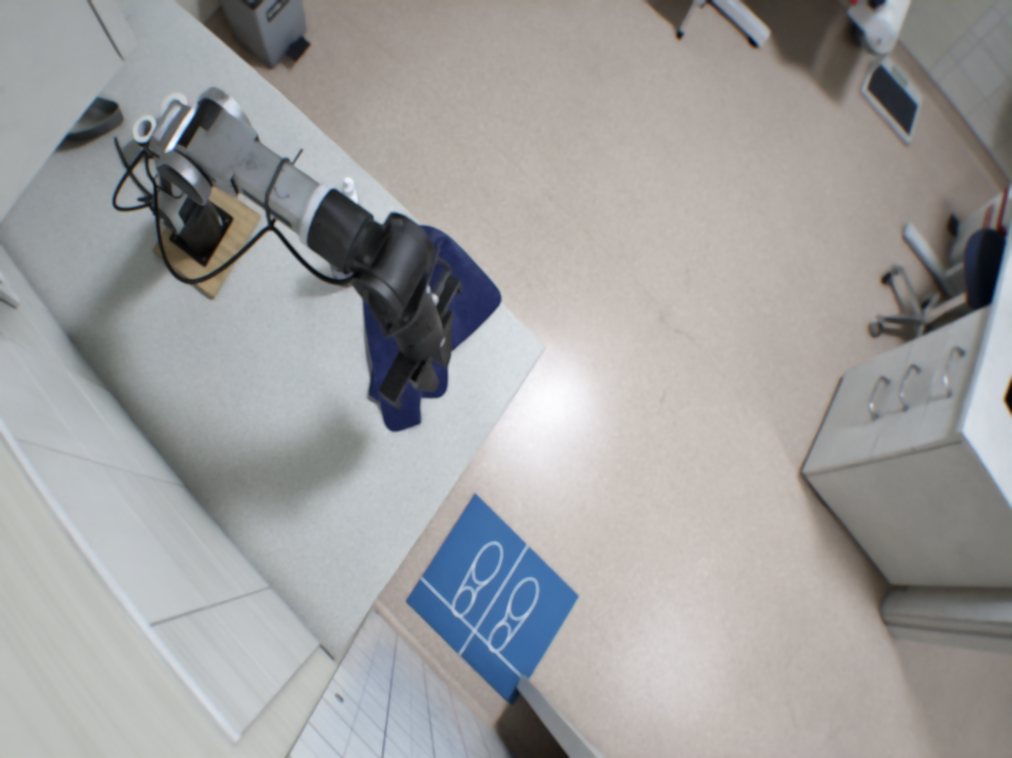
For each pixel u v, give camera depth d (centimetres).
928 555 146.5
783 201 197.6
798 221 196.5
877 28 157.5
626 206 195.8
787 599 175.9
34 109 39.0
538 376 186.4
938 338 137.6
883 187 200.1
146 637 43.5
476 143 198.7
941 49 188.7
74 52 39.2
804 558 177.9
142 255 96.7
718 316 190.2
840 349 189.1
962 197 201.1
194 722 40.3
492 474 181.7
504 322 95.2
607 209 195.5
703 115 202.4
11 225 97.7
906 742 167.4
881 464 142.4
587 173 197.5
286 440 92.1
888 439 140.1
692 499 180.8
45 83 38.5
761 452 183.3
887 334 190.4
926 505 135.2
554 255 192.7
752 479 181.9
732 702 171.0
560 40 206.1
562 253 192.8
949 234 198.0
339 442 92.1
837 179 199.9
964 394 115.7
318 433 92.3
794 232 195.7
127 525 56.5
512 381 93.7
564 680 172.4
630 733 169.9
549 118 200.7
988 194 202.1
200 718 41.5
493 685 171.8
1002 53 164.7
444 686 156.6
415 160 197.5
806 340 189.4
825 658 172.7
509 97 201.8
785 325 190.1
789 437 184.1
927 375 135.3
